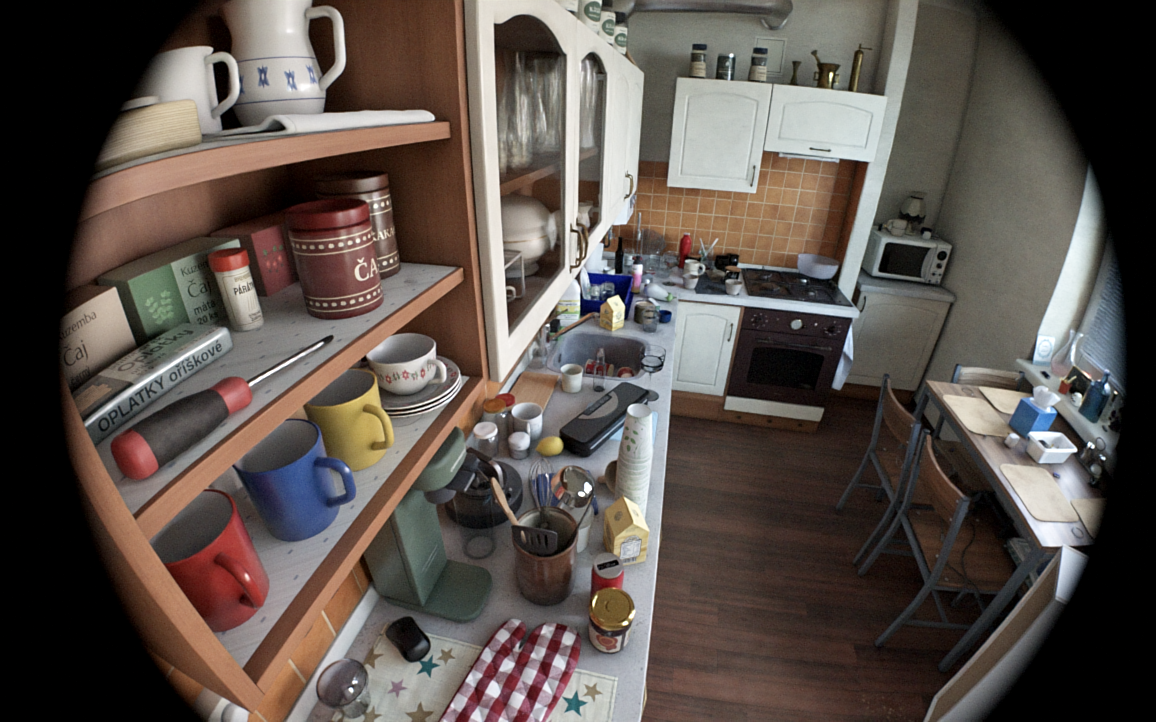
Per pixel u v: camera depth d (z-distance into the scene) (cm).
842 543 213.1
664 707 149.5
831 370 265.4
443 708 75.1
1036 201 203.6
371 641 85.1
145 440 24.1
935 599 165.4
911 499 171.7
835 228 281.2
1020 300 215.2
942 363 285.7
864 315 295.9
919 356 300.5
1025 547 150.9
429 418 60.3
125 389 29.2
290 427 43.9
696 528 221.0
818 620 178.2
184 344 35.2
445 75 50.5
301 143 31.8
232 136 32.2
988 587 141.3
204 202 48.1
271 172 57.1
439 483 72.7
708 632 174.6
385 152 56.1
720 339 270.3
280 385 35.0
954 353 273.1
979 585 142.4
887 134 234.3
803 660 163.5
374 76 51.8
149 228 41.9
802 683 155.8
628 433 100.4
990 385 206.1
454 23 47.7
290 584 37.9
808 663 162.4
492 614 92.3
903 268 292.7
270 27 40.9
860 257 268.2
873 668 159.0
